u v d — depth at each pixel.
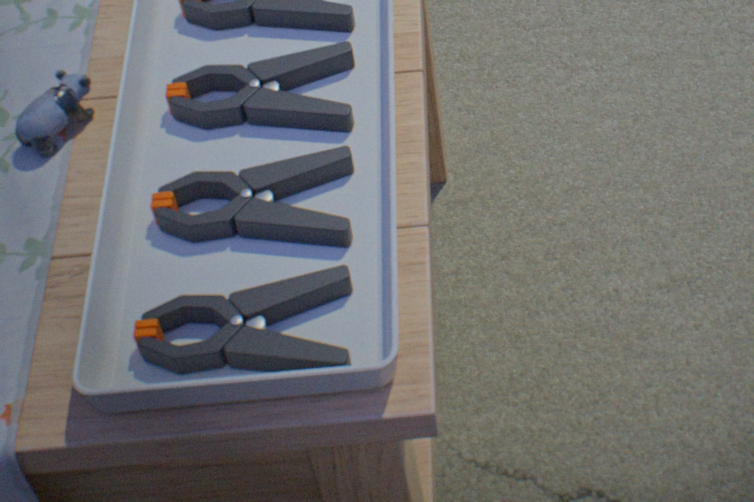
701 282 1.628
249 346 0.717
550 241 1.676
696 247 1.662
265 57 0.878
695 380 1.541
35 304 0.762
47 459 0.712
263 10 0.885
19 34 0.905
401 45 0.886
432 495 1.232
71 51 0.892
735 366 1.551
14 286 0.771
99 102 0.864
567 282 1.636
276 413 0.713
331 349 0.714
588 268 1.648
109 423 0.713
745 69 1.851
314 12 0.881
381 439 0.723
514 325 1.599
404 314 0.750
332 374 0.696
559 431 1.507
